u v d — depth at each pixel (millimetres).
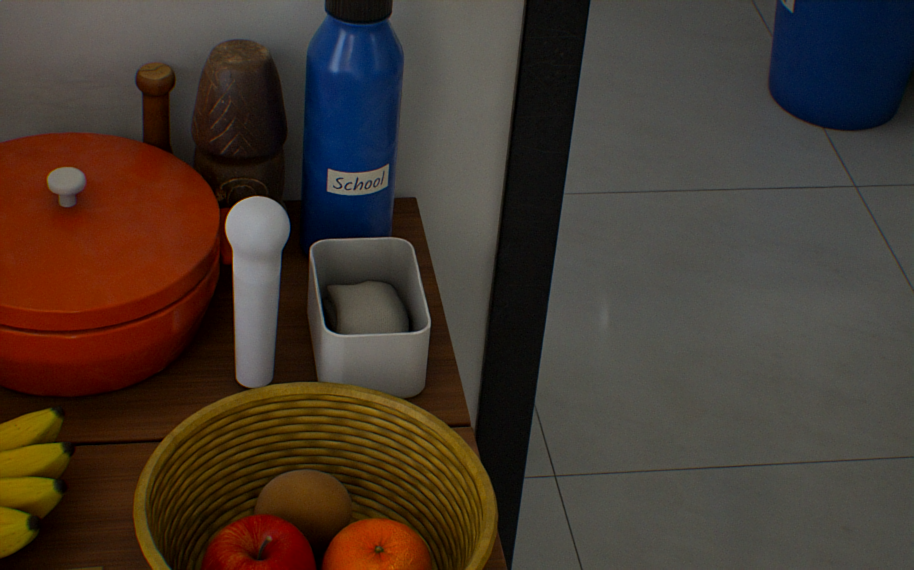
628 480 2393
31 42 1392
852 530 2356
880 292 2749
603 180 2916
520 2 1439
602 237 2798
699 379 2561
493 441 1699
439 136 1500
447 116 1490
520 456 1715
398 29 1436
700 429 2481
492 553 1225
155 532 1137
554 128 1504
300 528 1173
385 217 1430
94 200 1318
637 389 2534
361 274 1397
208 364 1347
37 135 1393
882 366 2616
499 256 1573
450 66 1463
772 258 2793
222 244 1356
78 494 1235
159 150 1391
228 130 1365
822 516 2372
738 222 2858
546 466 2401
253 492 1229
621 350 2595
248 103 1357
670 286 2718
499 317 1613
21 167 1346
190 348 1359
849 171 2993
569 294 2684
